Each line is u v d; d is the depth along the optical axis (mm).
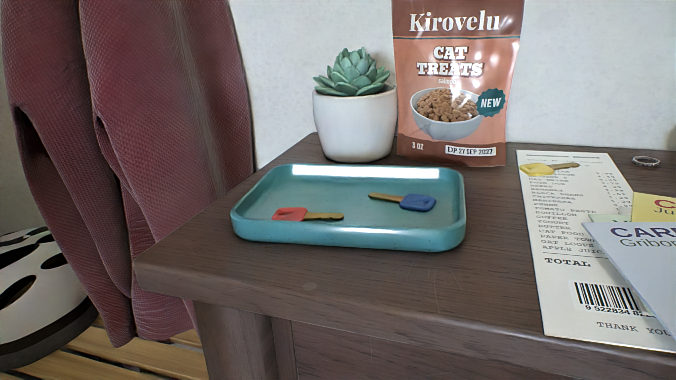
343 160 444
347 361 321
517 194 363
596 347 212
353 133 425
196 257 302
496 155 416
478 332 229
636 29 412
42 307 607
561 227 310
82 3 408
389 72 456
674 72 414
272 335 339
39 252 633
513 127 480
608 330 218
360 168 390
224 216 355
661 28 405
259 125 585
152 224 465
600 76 435
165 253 309
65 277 640
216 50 521
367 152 437
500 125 404
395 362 306
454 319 233
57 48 451
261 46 542
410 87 419
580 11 421
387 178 388
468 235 309
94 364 597
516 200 354
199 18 500
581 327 221
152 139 442
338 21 499
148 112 435
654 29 407
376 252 295
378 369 314
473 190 375
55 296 621
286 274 278
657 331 216
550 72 448
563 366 220
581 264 269
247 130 573
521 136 481
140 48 421
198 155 482
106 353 615
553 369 223
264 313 276
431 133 419
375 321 249
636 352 207
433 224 317
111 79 411
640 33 412
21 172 782
